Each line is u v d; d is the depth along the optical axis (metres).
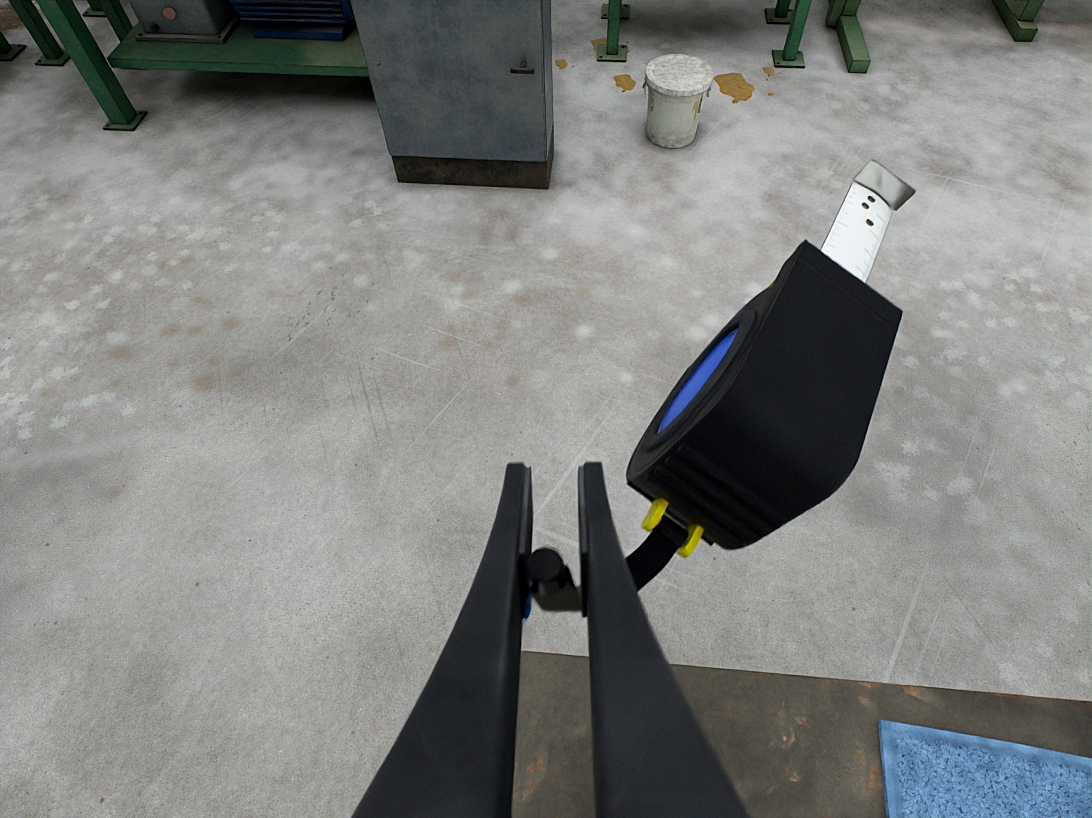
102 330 1.666
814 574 1.290
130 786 1.105
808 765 0.359
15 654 1.227
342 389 1.553
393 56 1.639
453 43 1.600
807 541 1.328
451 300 1.706
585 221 1.866
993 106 2.145
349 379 1.569
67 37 1.919
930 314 1.656
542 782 0.356
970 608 1.249
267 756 1.127
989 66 2.275
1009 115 2.116
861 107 2.152
